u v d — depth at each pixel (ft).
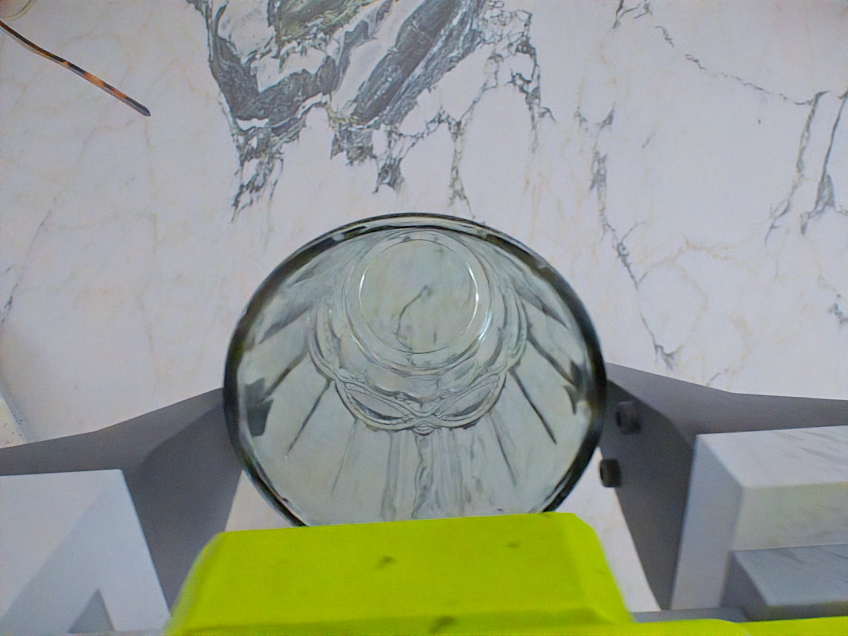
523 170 1.091
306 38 1.203
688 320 0.994
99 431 0.311
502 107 1.132
